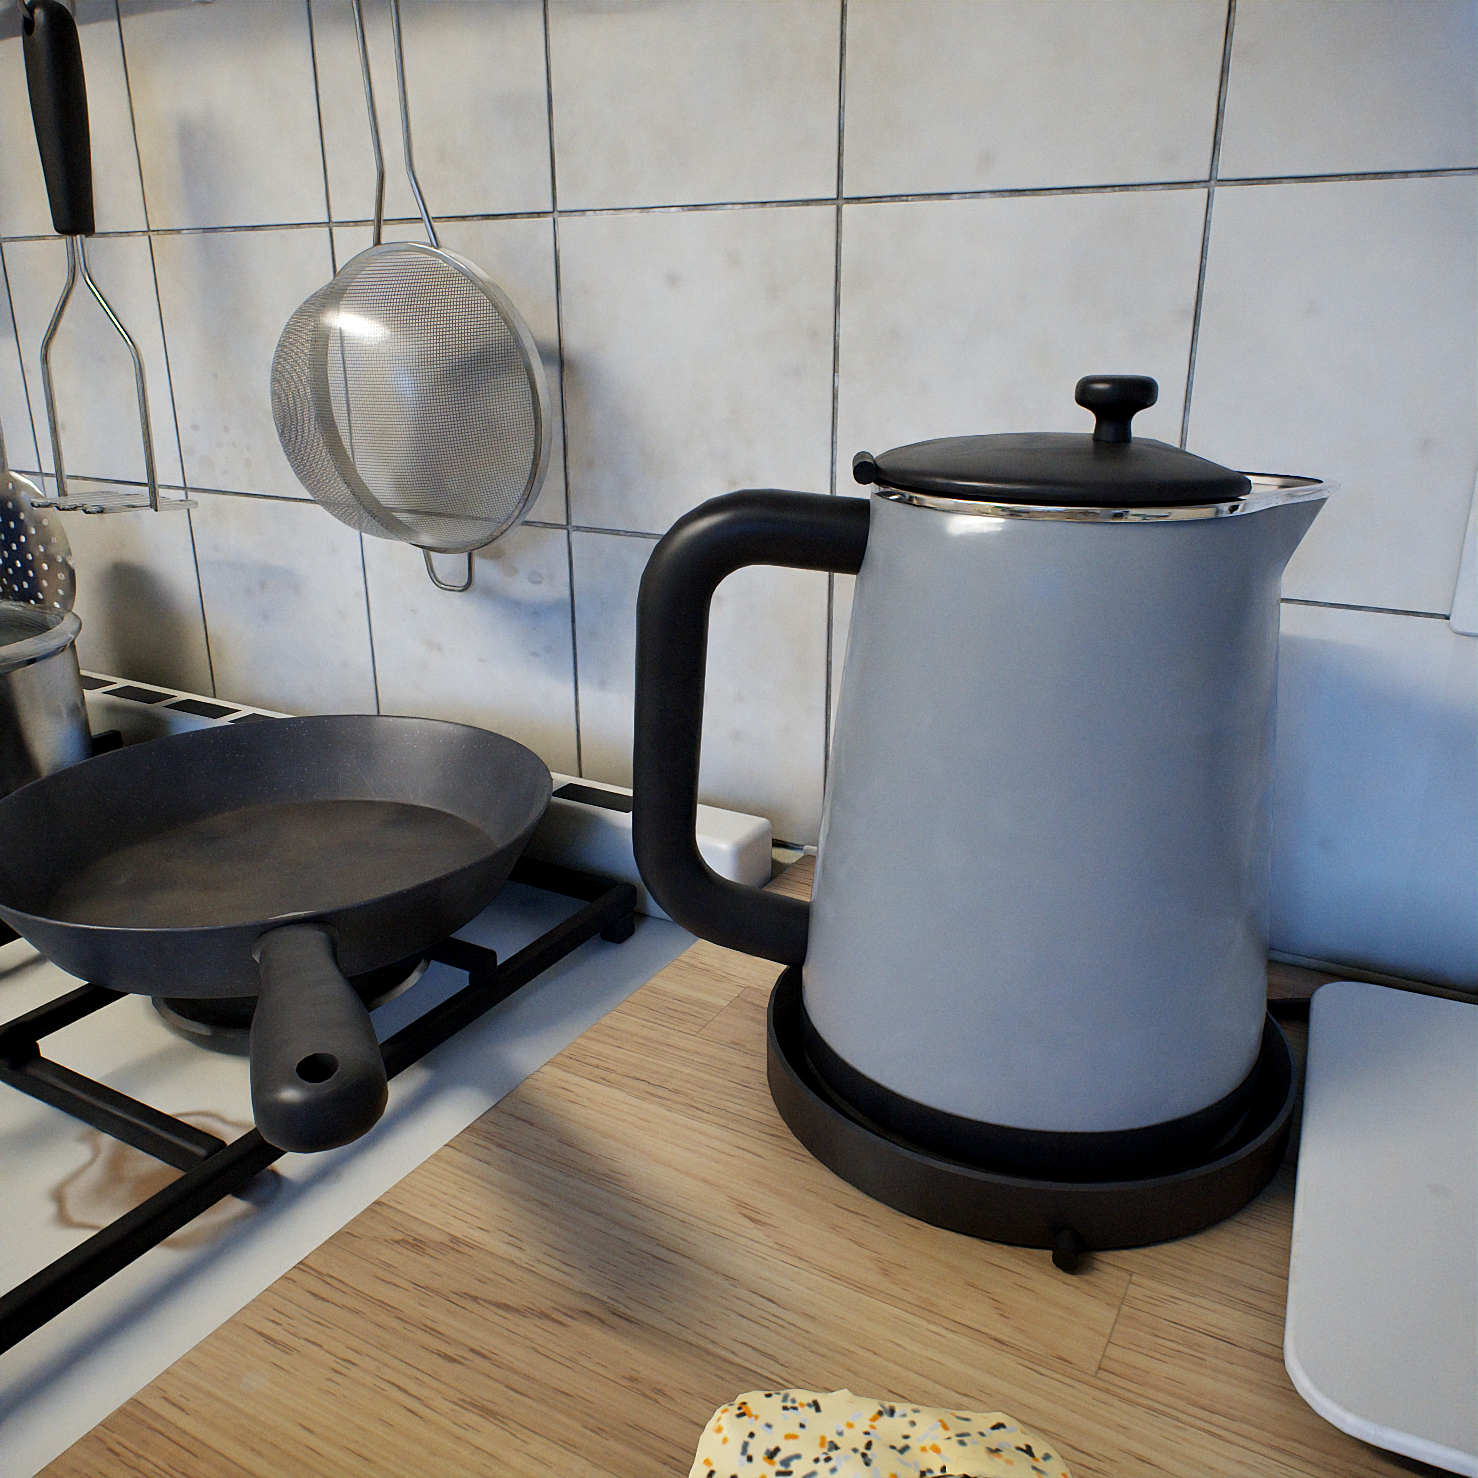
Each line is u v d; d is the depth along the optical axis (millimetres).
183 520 797
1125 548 324
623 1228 370
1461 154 417
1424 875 486
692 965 518
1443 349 435
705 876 425
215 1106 463
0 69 764
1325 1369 298
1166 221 467
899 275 523
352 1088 281
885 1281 350
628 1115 422
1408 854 487
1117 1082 357
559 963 564
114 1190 417
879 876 373
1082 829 340
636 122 563
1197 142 454
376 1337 330
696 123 549
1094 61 464
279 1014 324
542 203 599
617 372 605
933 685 349
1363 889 499
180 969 443
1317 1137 382
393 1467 293
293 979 356
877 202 520
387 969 551
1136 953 349
